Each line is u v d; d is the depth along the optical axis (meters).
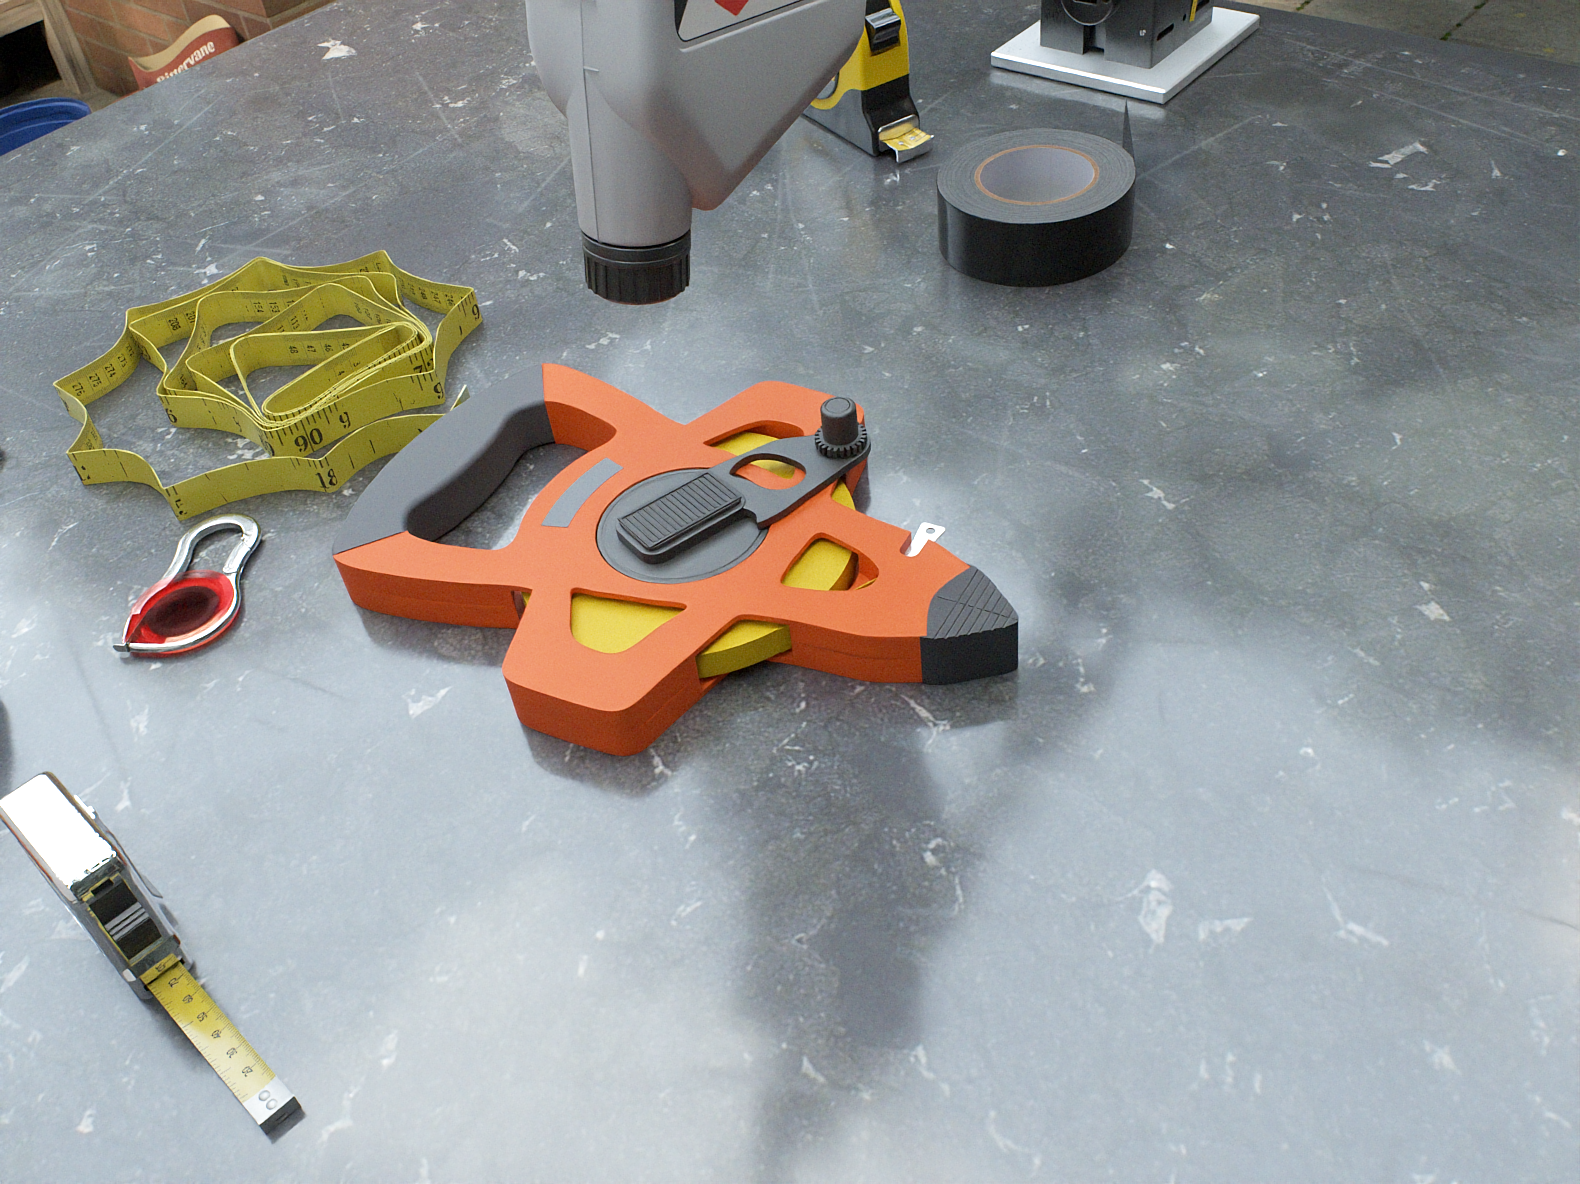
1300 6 2.950
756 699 0.577
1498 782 0.511
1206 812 0.515
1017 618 0.558
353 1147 0.454
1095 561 0.616
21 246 0.939
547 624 0.584
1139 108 0.918
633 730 0.554
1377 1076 0.437
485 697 0.594
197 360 0.780
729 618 0.575
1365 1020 0.451
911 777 0.540
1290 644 0.570
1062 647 0.581
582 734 0.562
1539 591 0.577
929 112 0.945
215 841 0.552
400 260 0.872
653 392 0.743
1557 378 0.675
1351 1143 0.423
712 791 0.545
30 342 0.846
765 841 0.525
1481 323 0.712
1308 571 0.598
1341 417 0.670
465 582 0.608
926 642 0.557
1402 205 0.800
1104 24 0.945
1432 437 0.653
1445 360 0.693
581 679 0.559
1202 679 0.561
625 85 0.486
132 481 0.732
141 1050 0.488
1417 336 0.710
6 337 0.854
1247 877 0.493
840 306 0.785
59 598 0.670
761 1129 0.445
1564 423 0.650
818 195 0.879
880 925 0.494
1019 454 0.675
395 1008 0.490
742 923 0.500
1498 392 0.671
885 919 0.496
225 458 0.739
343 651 0.623
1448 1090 0.431
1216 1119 0.433
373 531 0.639
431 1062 0.474
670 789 0.548
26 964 0.519
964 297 0.779
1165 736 0.542
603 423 0.686
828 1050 0.462
